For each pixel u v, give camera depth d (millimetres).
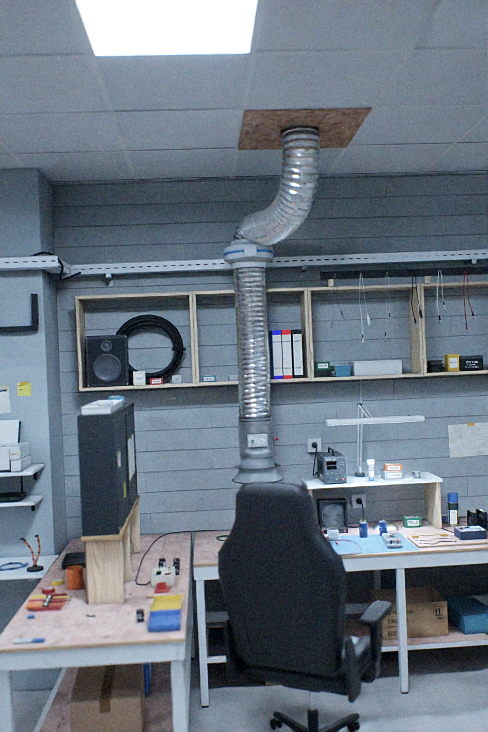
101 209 4472
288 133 3507
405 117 3474
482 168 4502
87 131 3489
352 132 3635
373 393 4580
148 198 4488
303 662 2943
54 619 3036
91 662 2758
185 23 2404
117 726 3014
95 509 3158
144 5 2271
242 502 2958
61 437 4434
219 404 4525
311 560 2842
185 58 2705
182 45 2570
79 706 2996
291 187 3564
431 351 4599
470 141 3918
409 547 3940
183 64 2758
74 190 4462
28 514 4087
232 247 4089
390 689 3936
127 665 3349
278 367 4352
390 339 4583
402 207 4579
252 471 4109
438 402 4603
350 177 4564
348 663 2868
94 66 2729
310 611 2872
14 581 4086
